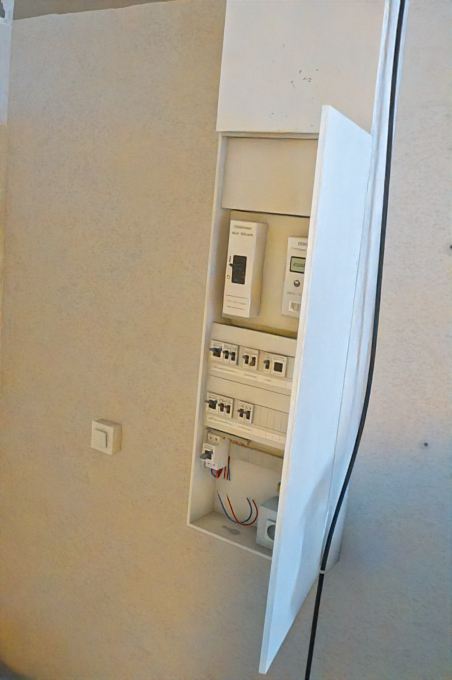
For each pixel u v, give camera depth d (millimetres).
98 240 1859
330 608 1561
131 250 1793
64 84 1873
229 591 1728
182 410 1752
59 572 2114
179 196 1684
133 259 1793
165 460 1804
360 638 1524
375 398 1444
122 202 1794
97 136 1821
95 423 1885
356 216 1220
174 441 1779
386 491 1451
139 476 1866
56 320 1991
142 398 1827
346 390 1382
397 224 1375
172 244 1713
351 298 1292
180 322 1725
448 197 1310
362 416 1405
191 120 1639
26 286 2053
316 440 1187
